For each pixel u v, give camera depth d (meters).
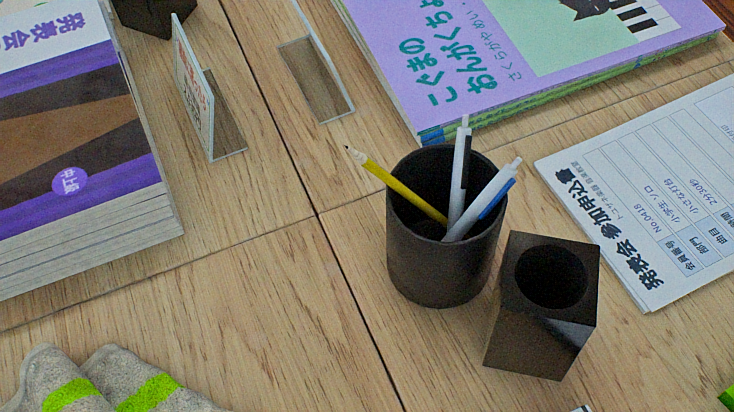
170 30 0.673
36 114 0.538
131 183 0.500
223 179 0.588
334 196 0.575
